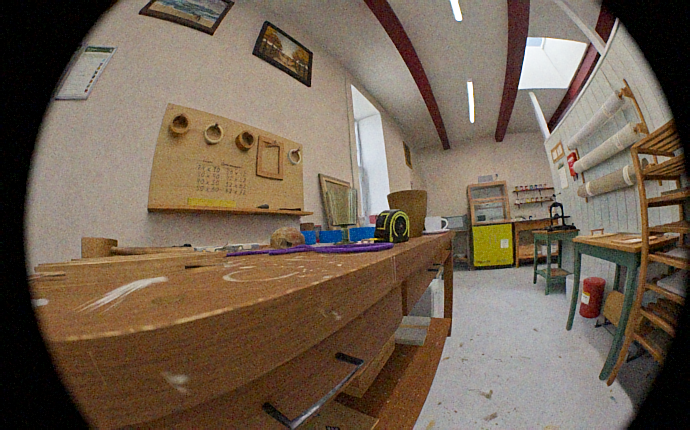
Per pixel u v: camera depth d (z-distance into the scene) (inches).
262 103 37.93
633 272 9.51
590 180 38.49
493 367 33.15
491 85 75.90
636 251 9.10
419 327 48.26
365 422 19.97
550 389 17.74
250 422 3.47
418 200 24.36
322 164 56.93
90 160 8.13
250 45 31.74
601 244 20.63
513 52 43.19
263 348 3.18
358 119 109.96
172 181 21.85
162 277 4.81
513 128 118.96
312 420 20.27
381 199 105.12
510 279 95.53
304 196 49.88
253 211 32.95
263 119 38.59
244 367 2.72
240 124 32.80
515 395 21.68
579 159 39.73
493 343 43.00
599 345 17.80
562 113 70.35
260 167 36.90
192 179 25.05
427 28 47.39
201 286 4.11
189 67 20.42
